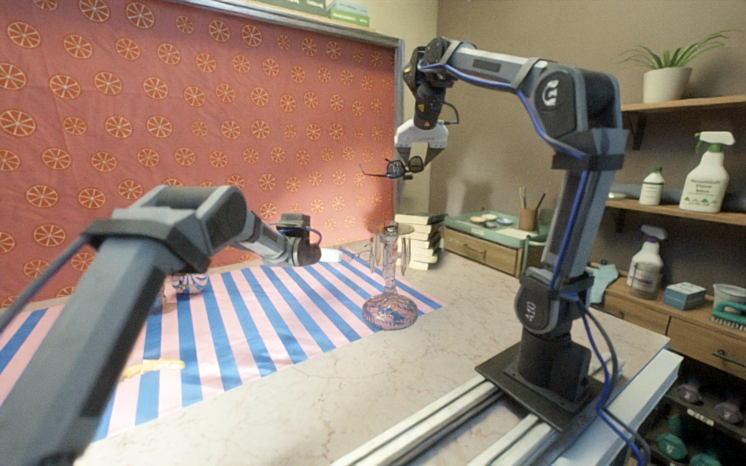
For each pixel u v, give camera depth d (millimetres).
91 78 742
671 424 1203
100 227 250
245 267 991
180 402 471
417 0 1931
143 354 579
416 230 955
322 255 745
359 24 1459
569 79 346
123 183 817
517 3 1572
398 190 1294
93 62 738
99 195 796
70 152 749
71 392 190
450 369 542
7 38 659
